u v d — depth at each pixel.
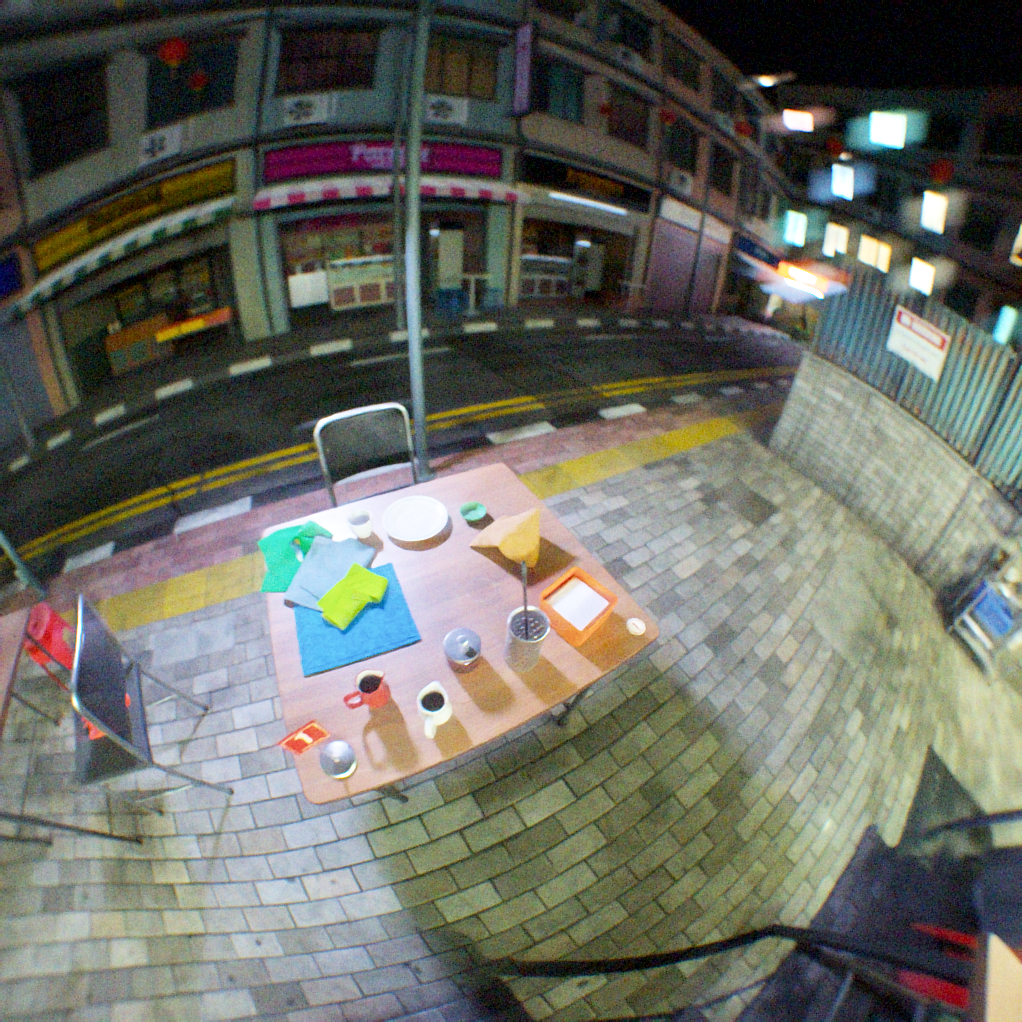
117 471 2.302
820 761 0.880
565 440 2.869
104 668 0.515
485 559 0.886
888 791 0.576
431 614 0.753
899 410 1.647
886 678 1.083
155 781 0.718
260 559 1.747
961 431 1.128
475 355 4.537
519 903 0.661
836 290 1.901
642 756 1.084
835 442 2.331
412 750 0.524
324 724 0.540
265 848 0.688
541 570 0.865
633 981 0.335
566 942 0.518
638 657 1.428
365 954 0.434
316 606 0.732
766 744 1.028
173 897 0.351
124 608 1.320
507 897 0.682
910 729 0.765
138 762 0.499
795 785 0.836
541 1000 0.317
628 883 0.688
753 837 0.714
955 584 1.224
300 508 2.089
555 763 1.082
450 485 1.113
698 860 0.707
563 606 0.725
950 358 1.071
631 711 1.235
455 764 1.073
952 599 1.241
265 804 0.831
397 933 0.532
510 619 0.607
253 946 0.330
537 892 0.696
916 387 1.482
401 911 0.609
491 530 0.885
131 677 0.698
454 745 0.537
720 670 1.346
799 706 1.130
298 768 0.465
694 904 0.554
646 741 1.129
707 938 0.411
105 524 1.776
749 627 1.517
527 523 0.872
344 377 3.846
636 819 0.887
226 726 1.031
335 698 0.583
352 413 1.306
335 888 0.636
